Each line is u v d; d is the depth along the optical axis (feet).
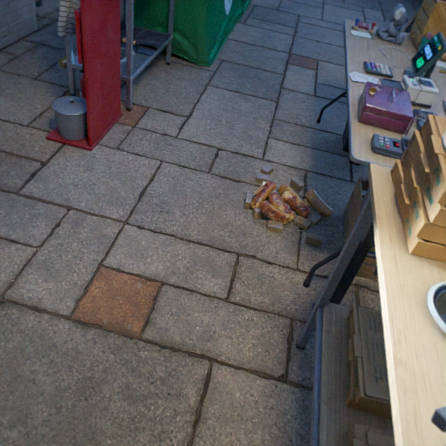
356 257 5.088
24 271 5.981
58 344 5.240
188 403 4.943
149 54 10.230
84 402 4.770
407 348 2.468
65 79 10.451
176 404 4.913
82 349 5.240
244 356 5.511
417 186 3.231
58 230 6.663
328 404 4.150
